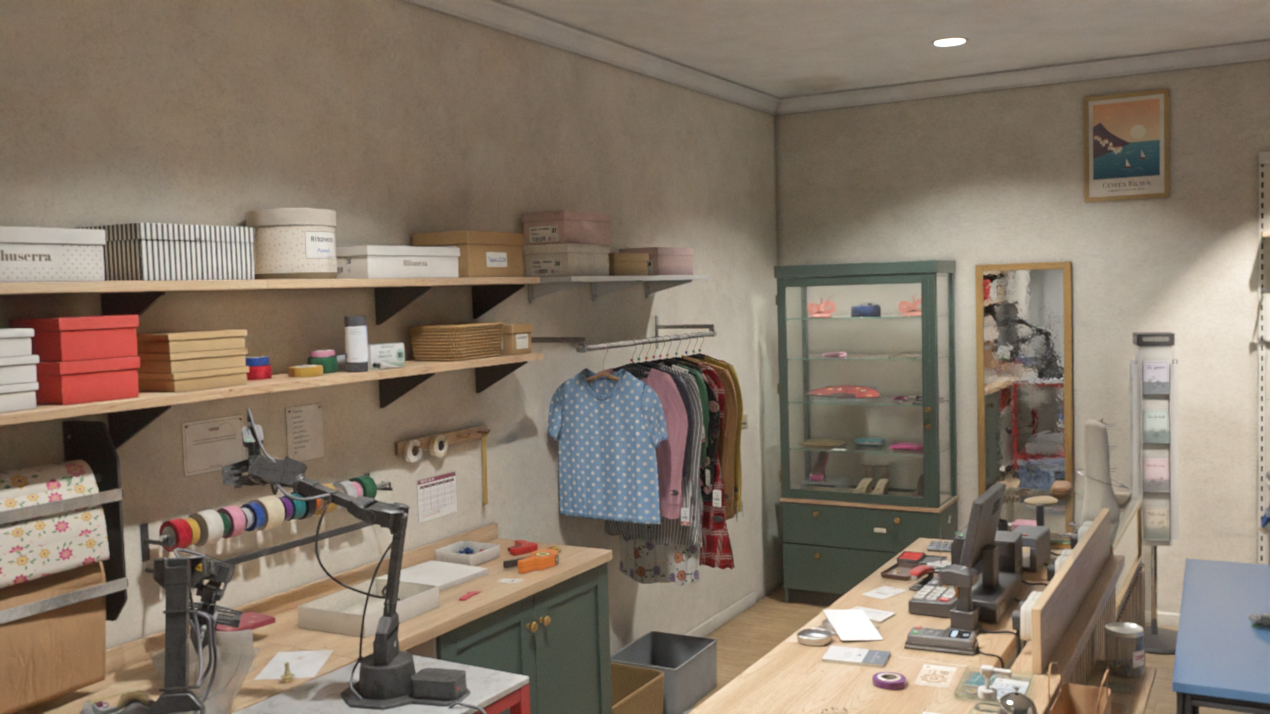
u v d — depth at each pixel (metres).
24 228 2.405
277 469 2.602
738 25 4.713
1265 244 5.424
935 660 2.691
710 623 5.912
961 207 6.168
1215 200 5.545
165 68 3.007
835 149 6.506
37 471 2.572
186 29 3.065
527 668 3.604
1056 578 2.819
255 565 3.278
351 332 3.304
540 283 4.455
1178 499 5.409
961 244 6.181
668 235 5.512
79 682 2.641
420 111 3.907
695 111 5.766
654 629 5.397
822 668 2.660
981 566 3.341
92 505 2.634
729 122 6.127
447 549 3.966
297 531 3.419
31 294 2.642
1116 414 5.841
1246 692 3.012
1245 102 5.452
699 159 5.808
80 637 2.633
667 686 4.746
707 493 4.809
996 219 6.078
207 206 3.127
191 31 3.079
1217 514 5.635
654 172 5.386
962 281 6.192
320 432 3.497
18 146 2.656
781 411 6.333
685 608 5.682
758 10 4.467
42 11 2.707
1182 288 5.645
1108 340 5.836
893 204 6.357
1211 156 5.541
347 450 3.603
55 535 2.557
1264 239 5.425
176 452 3.041
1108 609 3.482
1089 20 4.825
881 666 2.650
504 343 3.988
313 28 3.471
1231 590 3.962
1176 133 5.612
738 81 6.005
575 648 3.867
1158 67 5.619
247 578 3.252
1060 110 5.878
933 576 3.401
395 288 3.660
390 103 3.774
